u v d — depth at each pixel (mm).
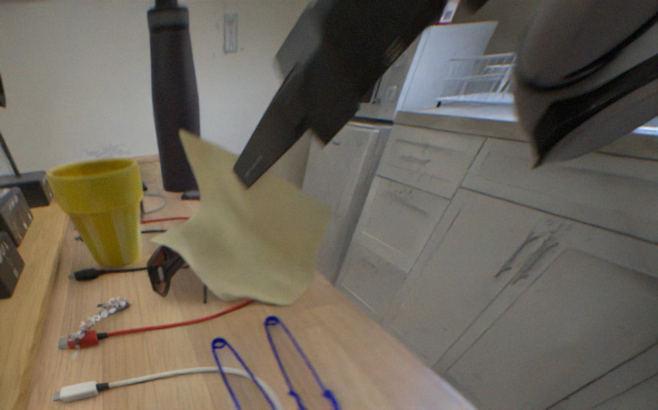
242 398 198
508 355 952
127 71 1343
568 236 756
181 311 276
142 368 225
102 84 1356
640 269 658
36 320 260
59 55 1260
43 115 1388
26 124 1398
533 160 789
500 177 870
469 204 959
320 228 218
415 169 1116
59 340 248
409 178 1140
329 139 167
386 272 1349
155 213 481
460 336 1086
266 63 1432
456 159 973
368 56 141
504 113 905
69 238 427
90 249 336
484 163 901
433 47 1093
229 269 287
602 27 180
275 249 274
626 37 188
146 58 1327
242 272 294
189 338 247
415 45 1088
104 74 1334
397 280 1299
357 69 145
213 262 282
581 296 762
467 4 147
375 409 185
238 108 1539
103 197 277
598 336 748
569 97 224
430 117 1012
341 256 1682
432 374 203
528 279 854
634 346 690
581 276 754
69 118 1417
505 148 839
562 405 842
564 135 238
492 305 959
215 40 1334
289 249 261
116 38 1262
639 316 678
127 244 330
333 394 183
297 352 227
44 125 1415
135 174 288
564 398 839
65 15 1185
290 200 220
